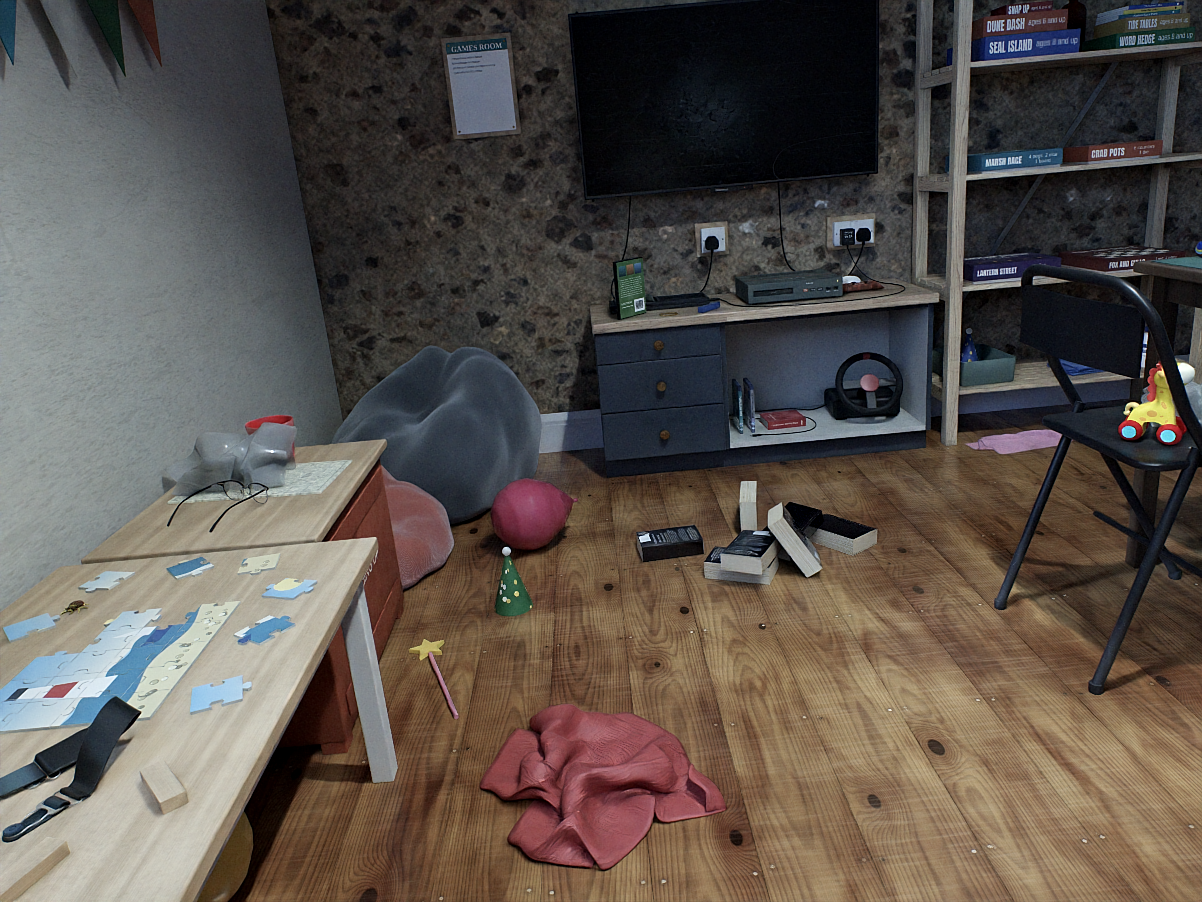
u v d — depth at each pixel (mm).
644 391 2967
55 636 1285
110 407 1812
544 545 2534
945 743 1591
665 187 3074
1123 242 3335
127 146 1980
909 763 1548
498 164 3170
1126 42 2804
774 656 1916
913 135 3192
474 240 3248
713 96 2990
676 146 3034
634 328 2887
